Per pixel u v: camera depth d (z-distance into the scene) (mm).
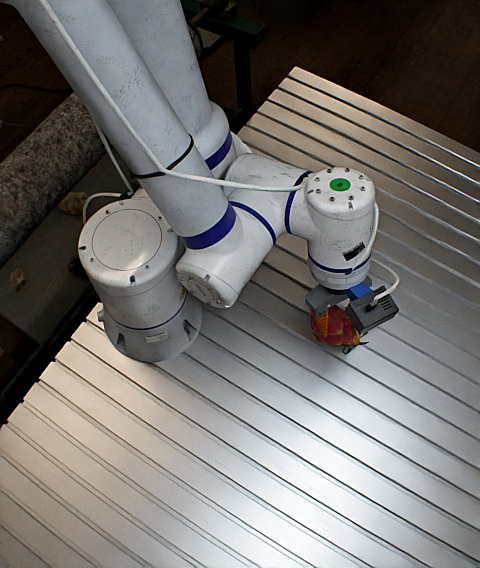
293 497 950
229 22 1922
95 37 551
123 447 989
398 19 2842
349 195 760
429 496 946
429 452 982
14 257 2170
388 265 1157
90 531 920
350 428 1016
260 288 1146
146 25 675
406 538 914
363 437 997
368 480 962
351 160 1281
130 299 862
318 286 930
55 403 1024
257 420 1012
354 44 2737
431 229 1197
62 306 2074
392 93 2578
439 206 1225
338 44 2735
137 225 865
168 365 1060
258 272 1149
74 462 975
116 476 965
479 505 936
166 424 1008
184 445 991
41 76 2646
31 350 1999
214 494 952
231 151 909
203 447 990
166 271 848
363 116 1345
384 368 1056
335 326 1012
